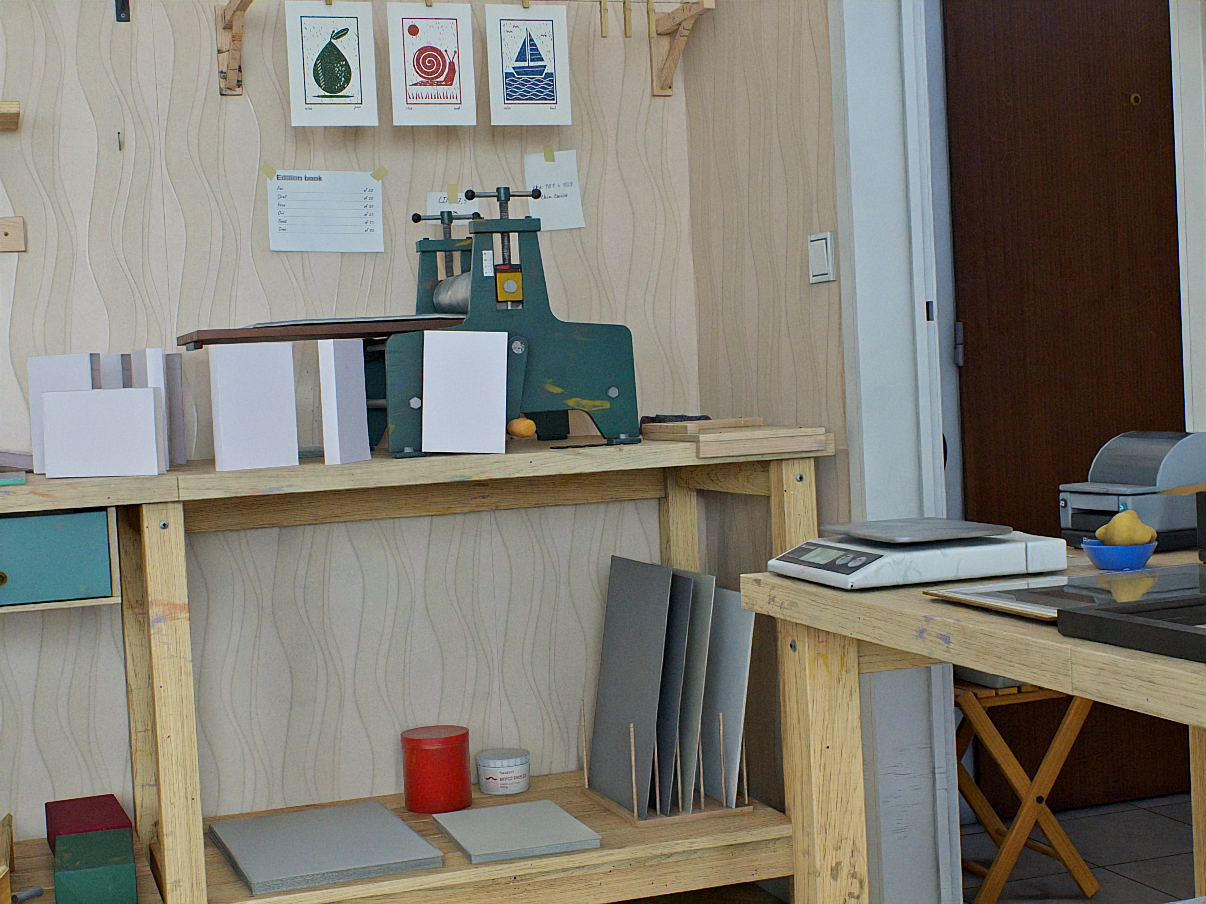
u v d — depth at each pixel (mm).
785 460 2974
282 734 3331
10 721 3175
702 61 3464
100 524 2618
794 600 1756
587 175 3498
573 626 3510
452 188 3411
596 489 3445
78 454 2727
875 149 2904
